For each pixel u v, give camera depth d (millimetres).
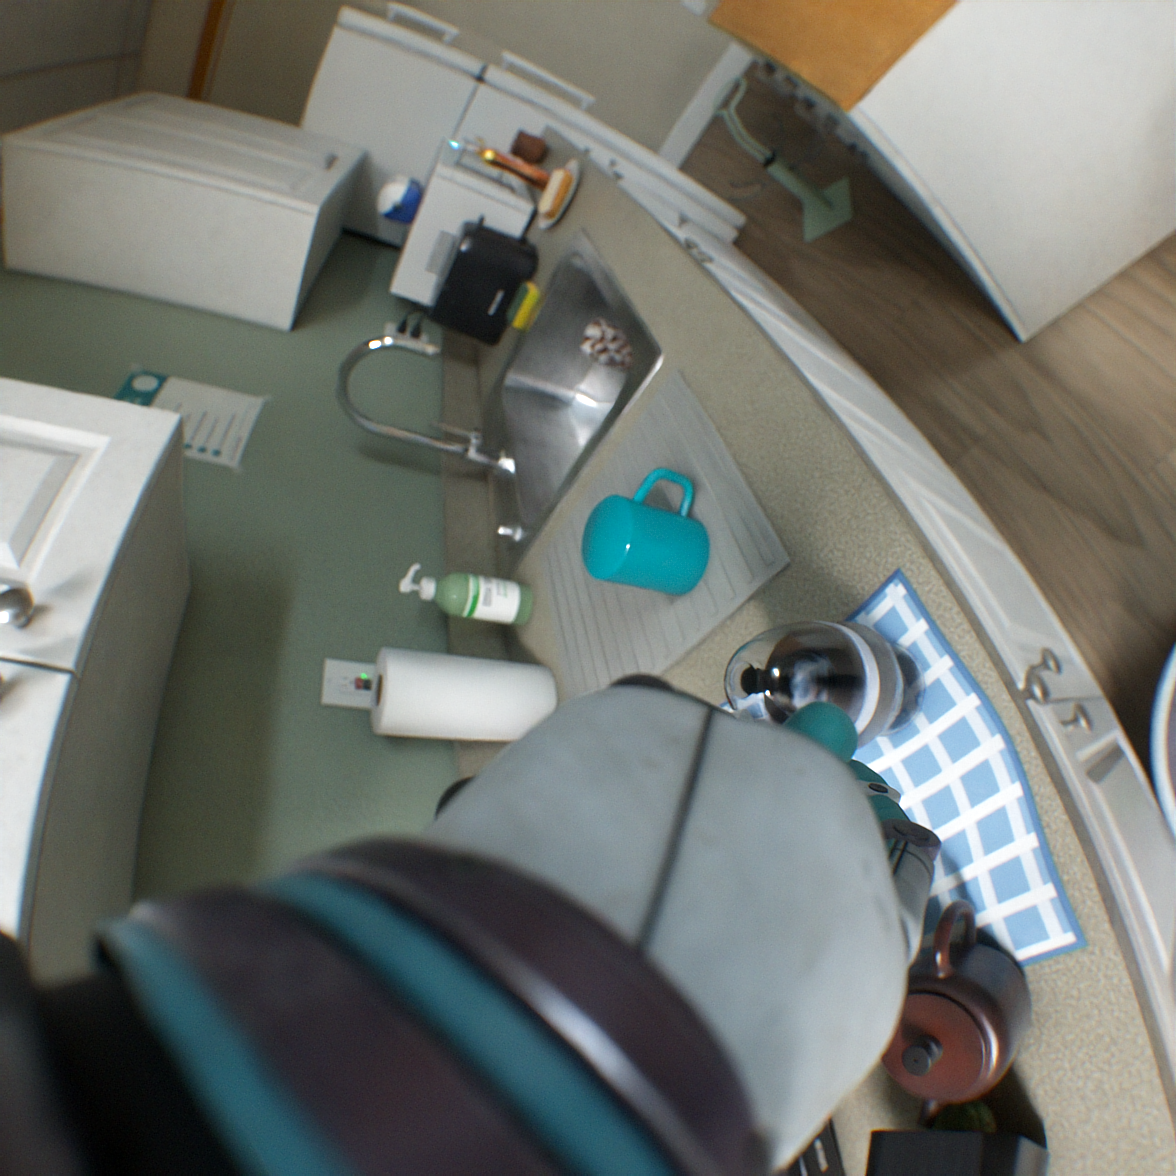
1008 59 439
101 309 856
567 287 1020
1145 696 659
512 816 51
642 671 551
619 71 1958
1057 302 826
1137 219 610
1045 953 190
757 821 51
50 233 746
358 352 800
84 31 954
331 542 849
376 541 900
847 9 532
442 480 1071
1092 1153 118
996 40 420
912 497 530
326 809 598
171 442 443
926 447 990
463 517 1018
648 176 1627
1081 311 813
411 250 1257
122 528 360
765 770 58
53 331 756
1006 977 186
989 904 227
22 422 349
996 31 408
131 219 802
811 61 601
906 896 72
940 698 287
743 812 52
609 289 782
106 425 400
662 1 1694
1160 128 444
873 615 340
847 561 368
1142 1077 119
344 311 1298
